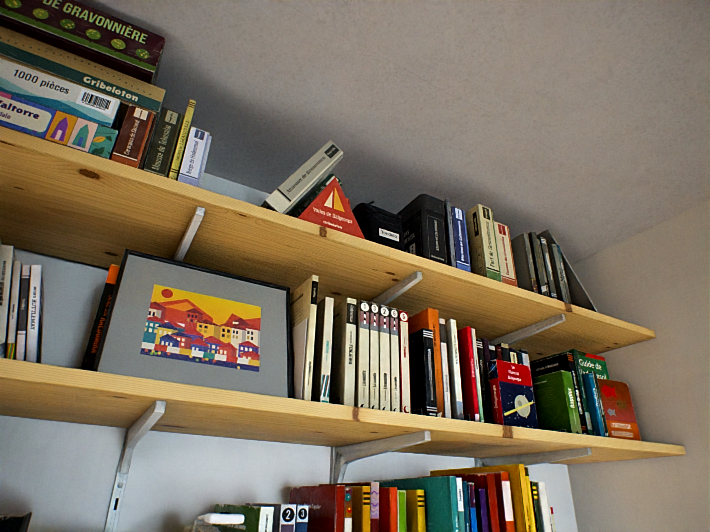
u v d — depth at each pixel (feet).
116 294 1.965
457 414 2.426
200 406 1.679
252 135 2.824
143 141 1.939
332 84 2.471
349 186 3.260
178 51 2.299
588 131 2.736
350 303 2.376
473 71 2.378
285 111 2.648
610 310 3.778
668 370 3.265
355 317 2.357
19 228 2.172
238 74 2.421
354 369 2.234
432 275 2.529
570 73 2.372
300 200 2.320
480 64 2.339
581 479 3.628
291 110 2.640
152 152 2.021
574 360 3.073
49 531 2.002
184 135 2.069
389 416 1.977
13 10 1.818
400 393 2.305
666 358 3.298
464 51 2.274
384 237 2.460
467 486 2.241
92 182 1.844
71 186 1.869
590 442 2.555
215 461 2.464
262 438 2.481
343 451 2.691
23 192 1.911
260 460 2.583
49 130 1.746
